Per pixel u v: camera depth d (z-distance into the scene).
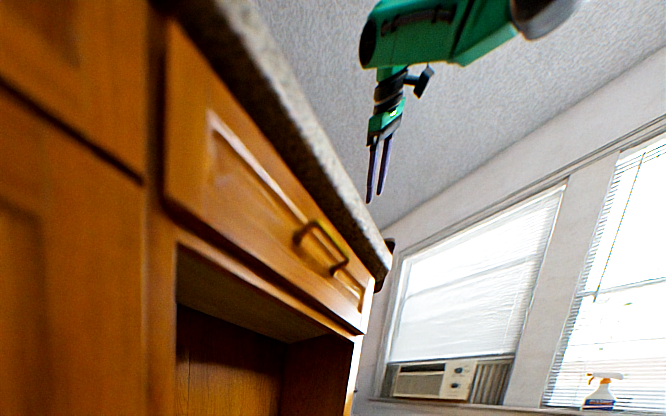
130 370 0.164
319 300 0.308
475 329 1.274
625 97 0.863
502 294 1.175
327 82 0.975
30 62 0.108
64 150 0.121
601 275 0.910
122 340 0.157
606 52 0.823
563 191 1.014
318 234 0.281
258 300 0.356
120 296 0.151
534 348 1.061
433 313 1.459
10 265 0.119
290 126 0.206
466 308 1.308
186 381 0.494
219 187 0.189
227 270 0.224
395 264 1.644
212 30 0.155
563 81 0.903
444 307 1.407
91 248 0.136
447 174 1.301
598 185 0.911
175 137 0.155
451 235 1.366
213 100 0.168
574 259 0.962
